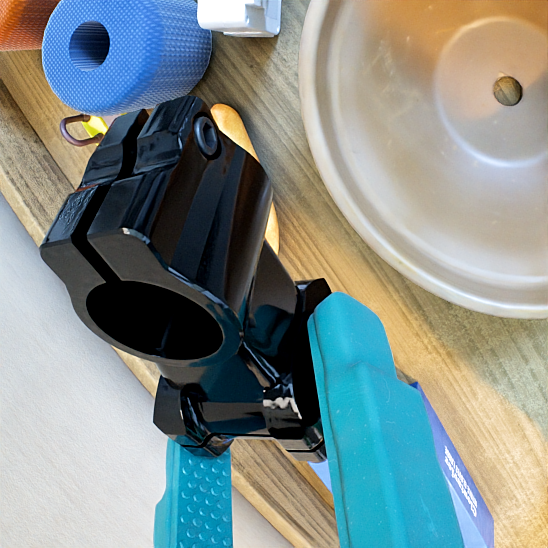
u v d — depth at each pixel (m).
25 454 0.352
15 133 0.462
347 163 0.311
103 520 0.376
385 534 0.072
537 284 0.303
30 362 0.403
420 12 0.310
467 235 0.335
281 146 0.423
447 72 0.349
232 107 0.421
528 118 0.342
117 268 0.083
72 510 0.358
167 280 0.084
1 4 0.322
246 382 0.115
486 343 0.435
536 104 0.336
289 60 0.391
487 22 0.322
